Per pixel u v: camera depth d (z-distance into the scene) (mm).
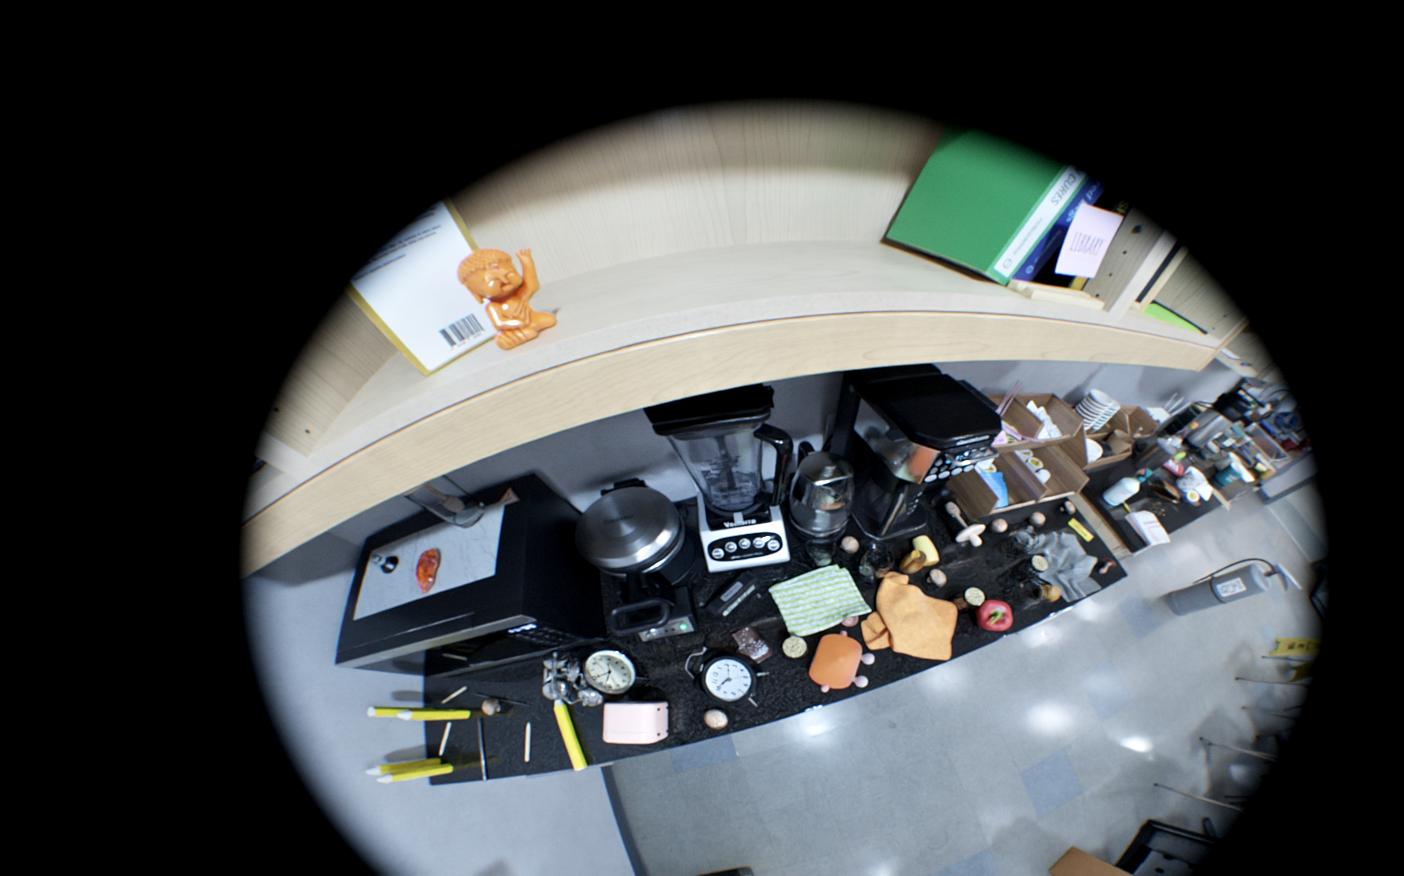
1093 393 796
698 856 1085
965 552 767
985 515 778
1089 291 254
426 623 411
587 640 626
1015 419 721
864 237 340
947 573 740
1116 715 1294
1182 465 967
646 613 651
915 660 647
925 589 722
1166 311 328
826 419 727
